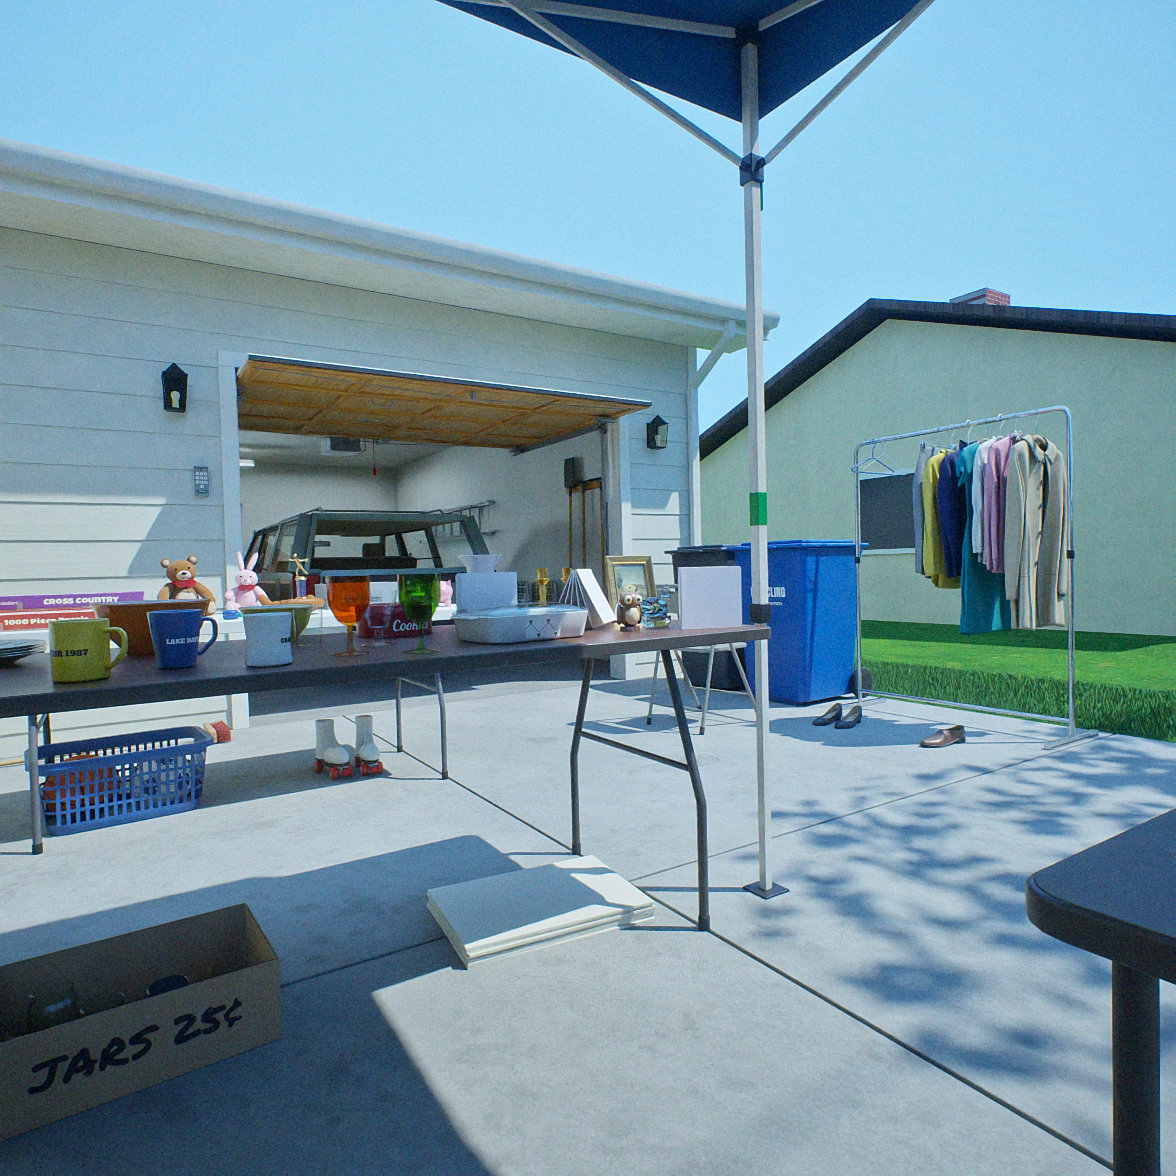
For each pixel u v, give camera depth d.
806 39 1.887
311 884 2.173
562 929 1.788
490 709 4.824
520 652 1.476
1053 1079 1.283
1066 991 1.540
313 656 1.457
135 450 4.144
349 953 1.772
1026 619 3.552
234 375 4.387
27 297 3.880
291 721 4.604
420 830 2.602
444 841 2.490
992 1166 1.103
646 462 6.024
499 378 5.326
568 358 5.630
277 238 4.083
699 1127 1.195
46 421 3.927
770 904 1.967
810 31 1.875
